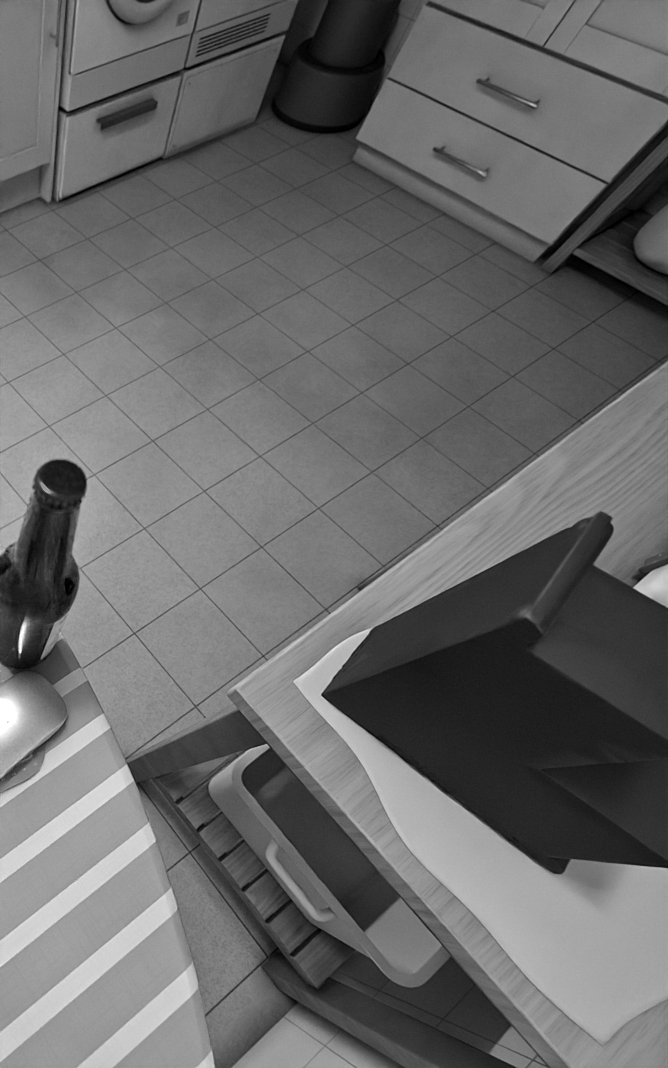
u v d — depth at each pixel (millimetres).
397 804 475
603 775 373
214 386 1771
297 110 2410
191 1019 349
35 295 1979
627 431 655
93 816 402
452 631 372
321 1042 923
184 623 1409
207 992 1067
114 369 1810
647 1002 412
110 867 388
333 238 2103
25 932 371
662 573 526
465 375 1779
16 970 362
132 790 411
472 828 467
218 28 2015
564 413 1703
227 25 2027
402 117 2087
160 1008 352
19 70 1774
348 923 744
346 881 953
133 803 406
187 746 783
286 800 1012
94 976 360
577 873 451
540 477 627
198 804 1016
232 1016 1050
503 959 426
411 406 1723
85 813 403
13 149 1973
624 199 1757
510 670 336
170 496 1584
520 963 424
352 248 2075
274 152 2372
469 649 348
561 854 422
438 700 402
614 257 1878
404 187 2233
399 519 1539
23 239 2124
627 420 663
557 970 422
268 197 2227
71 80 1854
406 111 2068
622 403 675
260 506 1564
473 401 1729
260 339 1864
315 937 922
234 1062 1019
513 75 1793
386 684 433
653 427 658
